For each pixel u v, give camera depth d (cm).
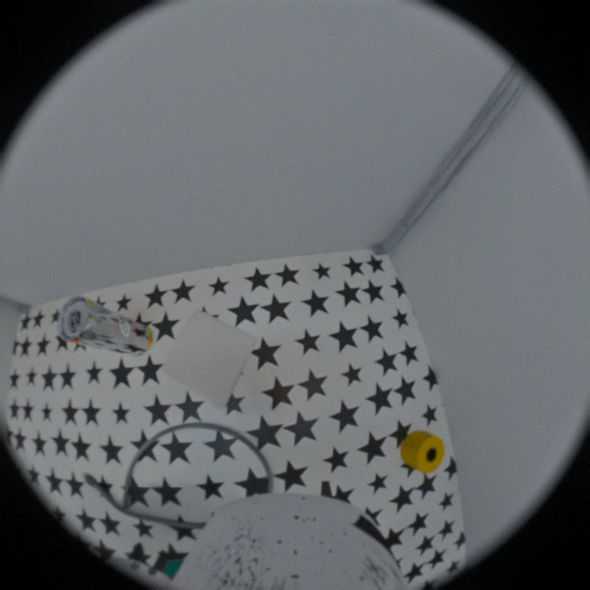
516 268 14.6
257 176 18.3
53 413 17.0
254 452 21.1
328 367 27.9
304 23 6.4
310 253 35.6
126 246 21.2
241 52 7.6
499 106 9.6
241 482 19.5
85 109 6.8
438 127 14.4
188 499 17.2
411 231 30.8
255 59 8.3
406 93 11.3
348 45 7.8
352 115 13.5
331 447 23.0
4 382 14.7
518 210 12.9
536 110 7.0
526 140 9.4
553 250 10.2
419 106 12.4
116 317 18.2
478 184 16.8
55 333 22.2
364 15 5.7
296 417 24.4
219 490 18.6
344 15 5.9
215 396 23.9
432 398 27.3
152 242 22.4
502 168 13.1
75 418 17.9
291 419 24.2
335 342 29.6
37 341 20.6
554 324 10.7
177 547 13.3
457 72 8.6
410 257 32.5
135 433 19.7
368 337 30.6
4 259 12.1
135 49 5.2
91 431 17.9
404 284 35.4
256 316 29.7
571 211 7.7
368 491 20.3
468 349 22.3
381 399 26.6
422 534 16.6
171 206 18.5
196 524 15.4
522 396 13.7
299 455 22.1
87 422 18.3
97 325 14.7
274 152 16.1
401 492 20.3
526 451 11.5
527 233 12.6
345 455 22.6
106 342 16.4
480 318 20.1
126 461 17.6
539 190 10.1
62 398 18.5
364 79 10.3
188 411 22.6
